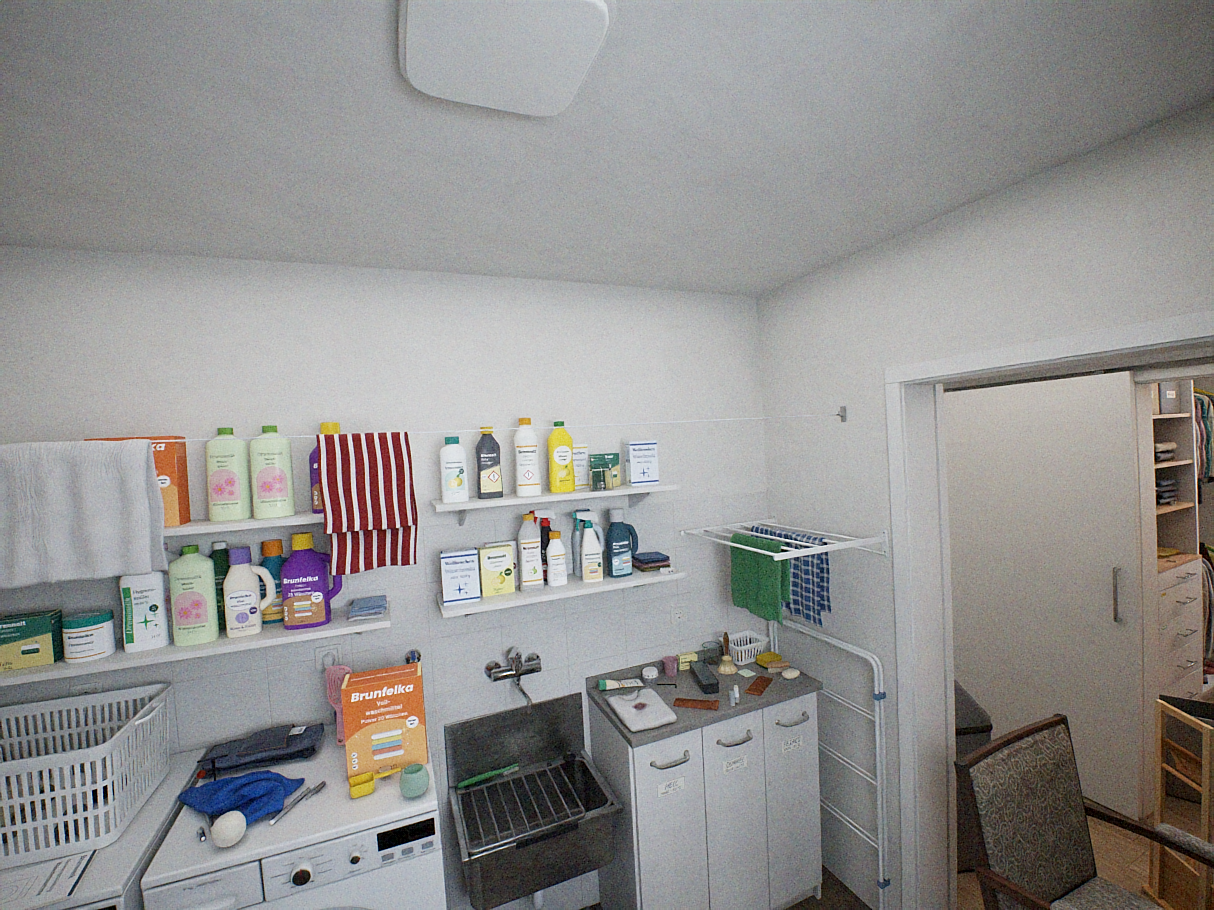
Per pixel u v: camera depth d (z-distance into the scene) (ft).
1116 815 4.888
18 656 4.099
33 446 3.461
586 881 6.669
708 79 3.040
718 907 5.888
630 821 5.592
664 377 7.214
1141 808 7.369
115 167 3.495
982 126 3.614
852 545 5.760
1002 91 3.227
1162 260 3.636
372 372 5.759
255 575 4.871
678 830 5.688
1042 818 4.811
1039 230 4.362
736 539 6.450
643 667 6.981
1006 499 8.926
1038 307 4.412
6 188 3.611
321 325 5.562
